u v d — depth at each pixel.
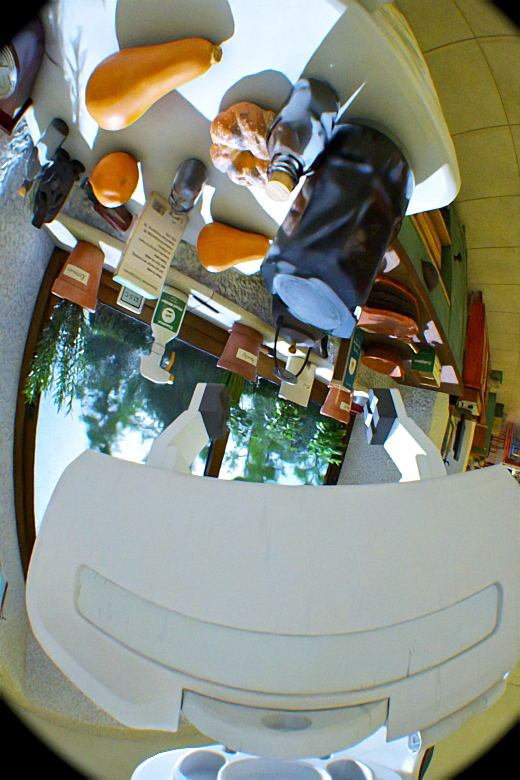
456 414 1.897
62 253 0.479
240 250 0.327
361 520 0.059
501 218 0.644
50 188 0.178
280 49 0.089
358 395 1.039
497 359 1.709
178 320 0.548
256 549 0.057
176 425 0.096
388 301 0.418
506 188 0.500
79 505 0.061
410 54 0.096
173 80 0.098
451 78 0.303
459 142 0.513
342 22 0.058
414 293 0.410
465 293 0.812
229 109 0.141
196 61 0.089
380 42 0.062
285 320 0.525
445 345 0.537
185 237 0.412
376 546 0.054
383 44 0.062
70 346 0.412
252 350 0.652
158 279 0.328
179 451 0.088
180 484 0.070
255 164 0.187
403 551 0.051
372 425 0.104
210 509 0.065
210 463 0.841
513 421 2.869
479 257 0.957
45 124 0.123
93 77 0.068
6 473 0.361
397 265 0.364
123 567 0.051
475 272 1.075
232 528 0.061
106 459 0.076
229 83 0.124
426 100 0.086
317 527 0.060
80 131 0.160
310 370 0.776
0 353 0.299
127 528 0.059
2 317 0.279
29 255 0.333
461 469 2.008
